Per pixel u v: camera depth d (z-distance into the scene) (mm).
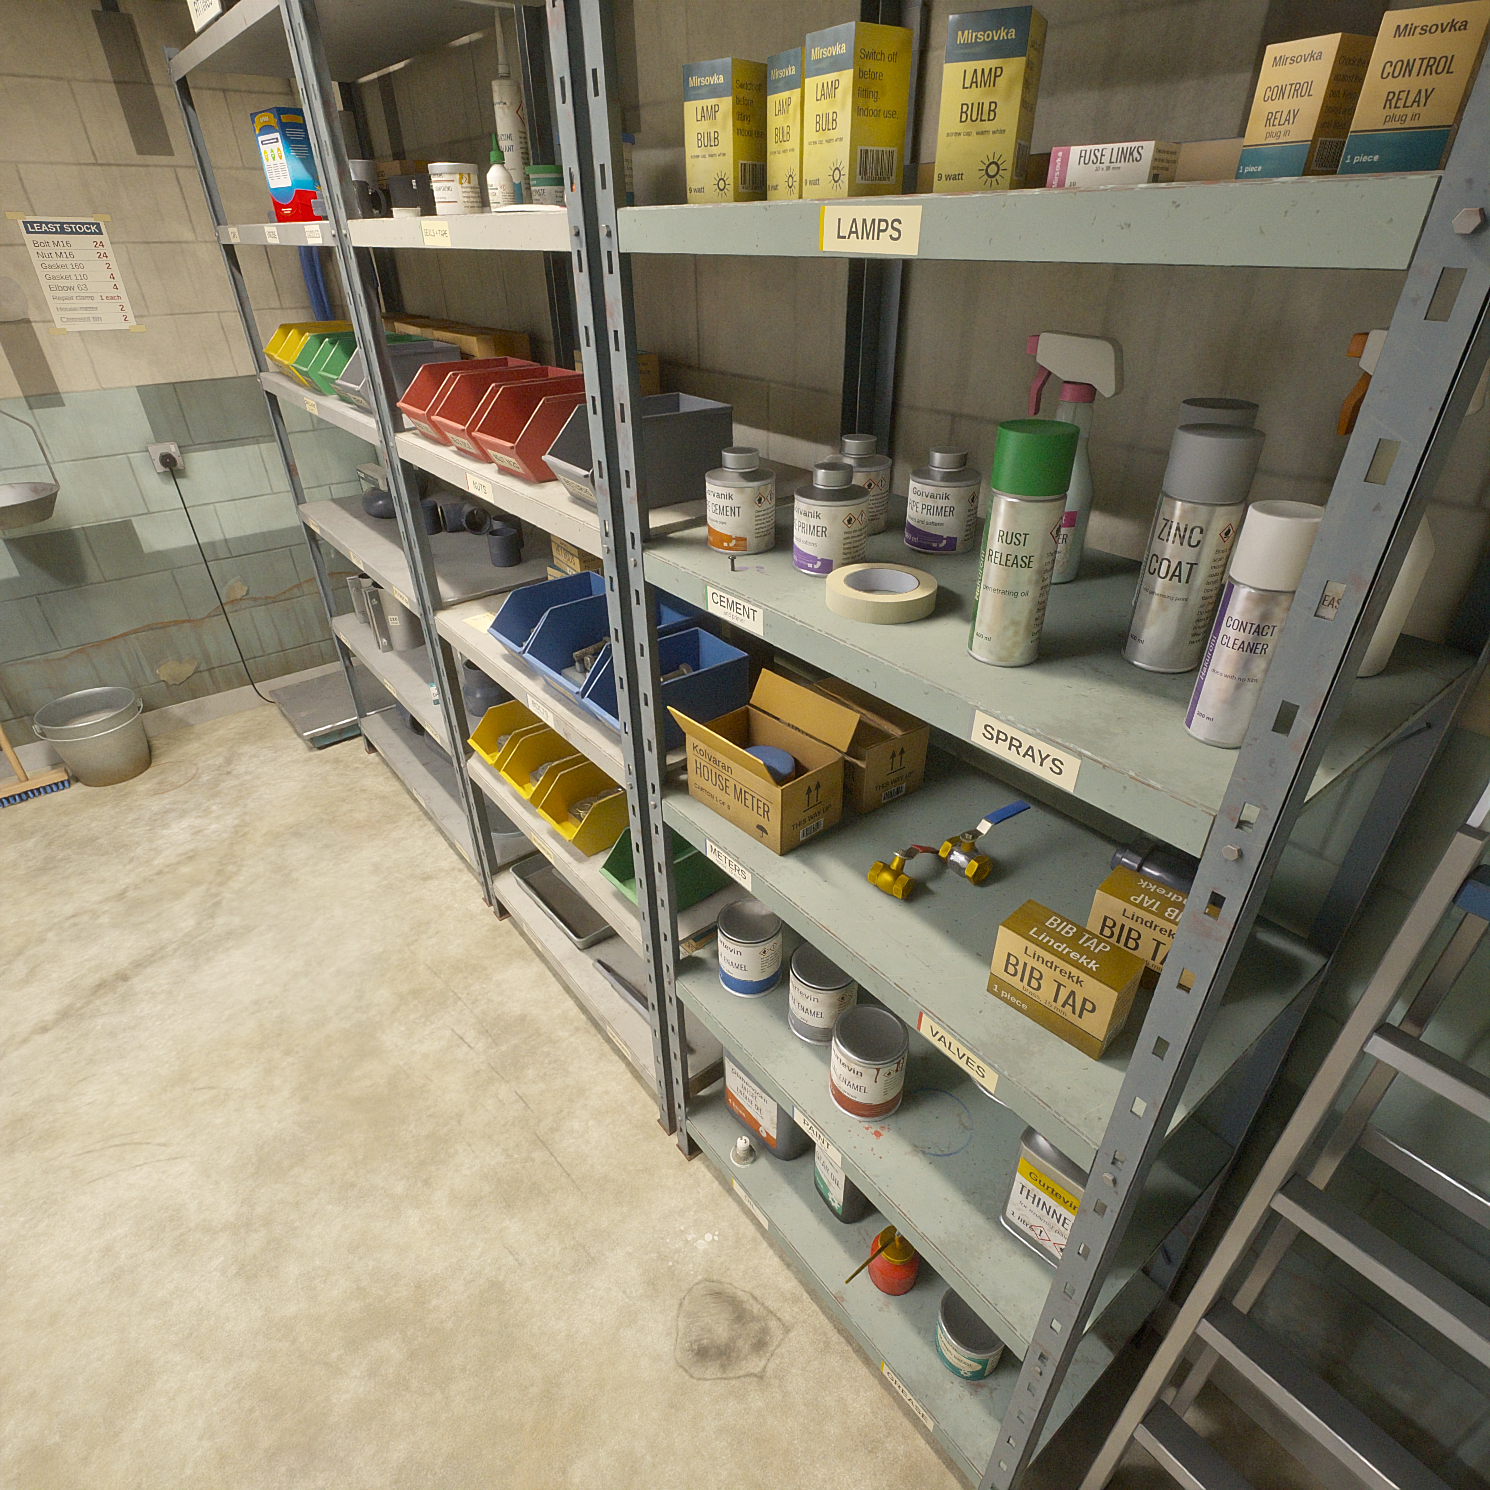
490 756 2082
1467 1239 988
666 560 1029
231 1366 1427
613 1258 1571
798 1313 1488
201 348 2837
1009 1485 1125
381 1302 1510
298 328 2266
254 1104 1856
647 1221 1629
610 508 1085
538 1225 1624
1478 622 775
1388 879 924
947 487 988
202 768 3027
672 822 1258
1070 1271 868
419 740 2924
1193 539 692
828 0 1100
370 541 2327
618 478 1073
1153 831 618
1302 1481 1282
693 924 1578
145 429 2833
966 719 725
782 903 1081
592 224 926
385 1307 1503
